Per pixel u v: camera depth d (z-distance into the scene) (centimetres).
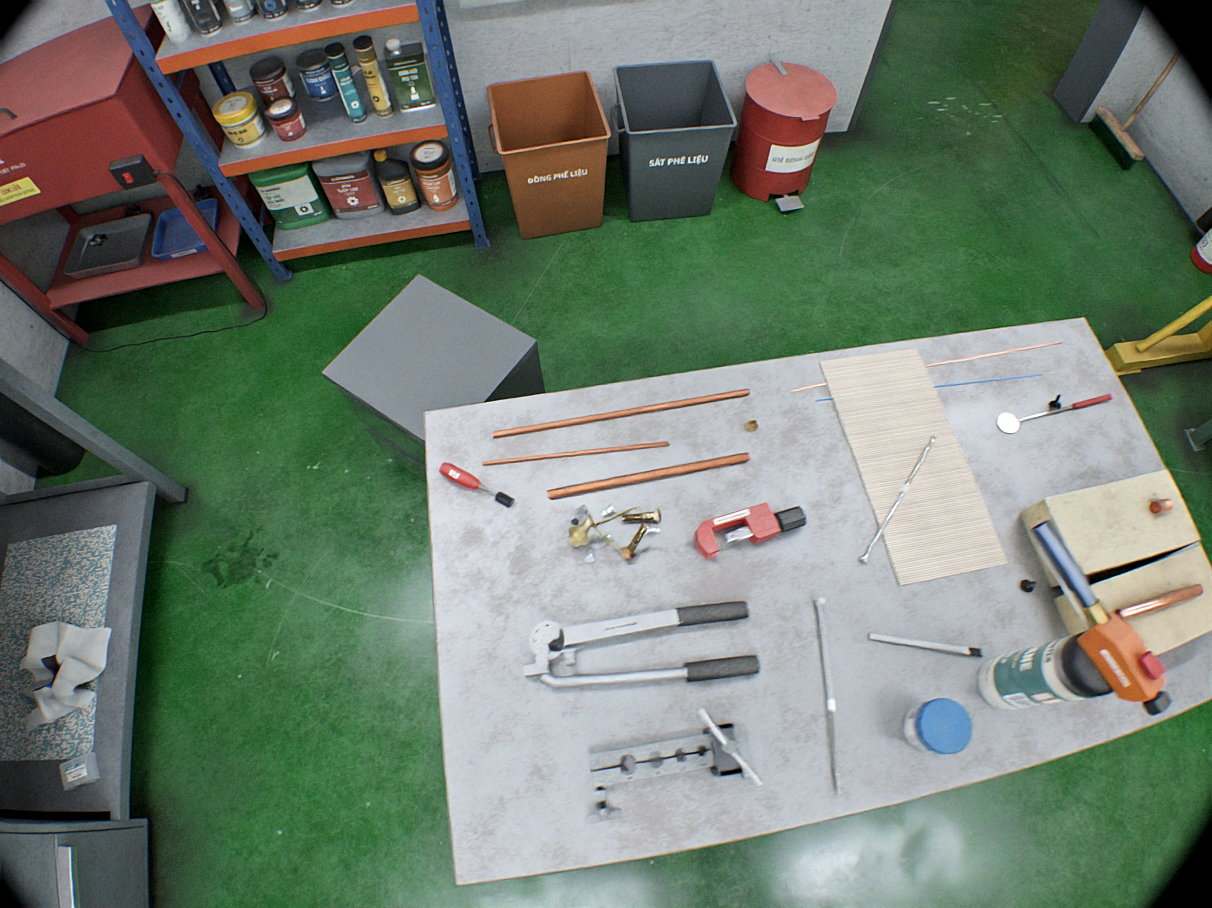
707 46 206.9
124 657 148.0
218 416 198.2
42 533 163.1
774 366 98.3
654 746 73.8
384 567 175.1
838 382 96.2
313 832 146.3
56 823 114.3
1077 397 94.4
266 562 176.7
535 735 76.6
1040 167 238.0
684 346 203.6
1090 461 89.6
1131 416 92.7
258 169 179.3
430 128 178.3
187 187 221.4
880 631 80.5
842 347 201.7
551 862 70.4
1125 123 231.1
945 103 255.6
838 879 138.6
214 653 165.8
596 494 90.0
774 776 73.6
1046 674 63.2
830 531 86.6
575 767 74.9
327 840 145.5
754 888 138.7
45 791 133.5
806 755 74.5
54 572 157.9
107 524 163.7
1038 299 208.6
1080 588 57.2
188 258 200.6
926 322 205.1
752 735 75.8
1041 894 133.2
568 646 78.8
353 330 210.8
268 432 194.9
